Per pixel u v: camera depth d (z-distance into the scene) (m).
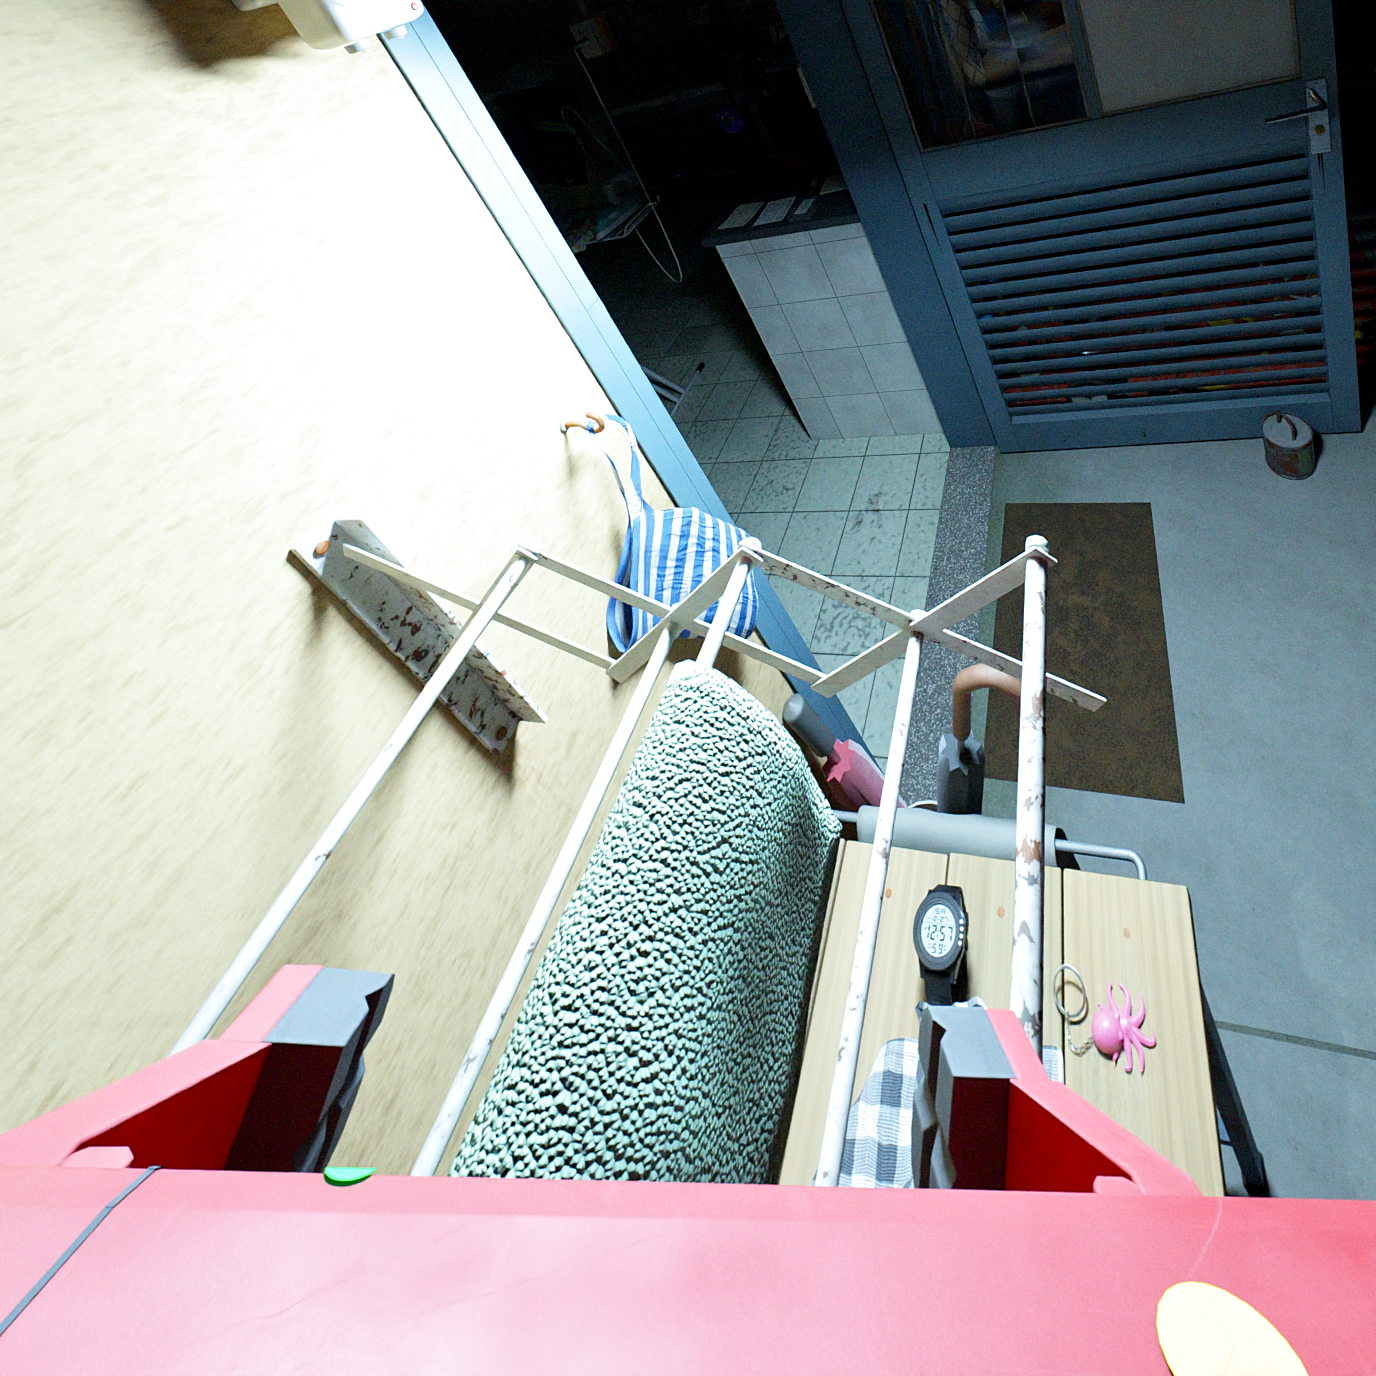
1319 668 1.405
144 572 0.388
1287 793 1.257
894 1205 0.066
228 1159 0.079
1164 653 1.508
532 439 0.634
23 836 0.334
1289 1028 1.033
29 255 0.371
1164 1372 0.056
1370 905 1.113
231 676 0.414
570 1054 0.217
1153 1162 0.085
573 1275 0.056
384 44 0.575
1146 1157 0.085
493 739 0.544
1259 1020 1.047
